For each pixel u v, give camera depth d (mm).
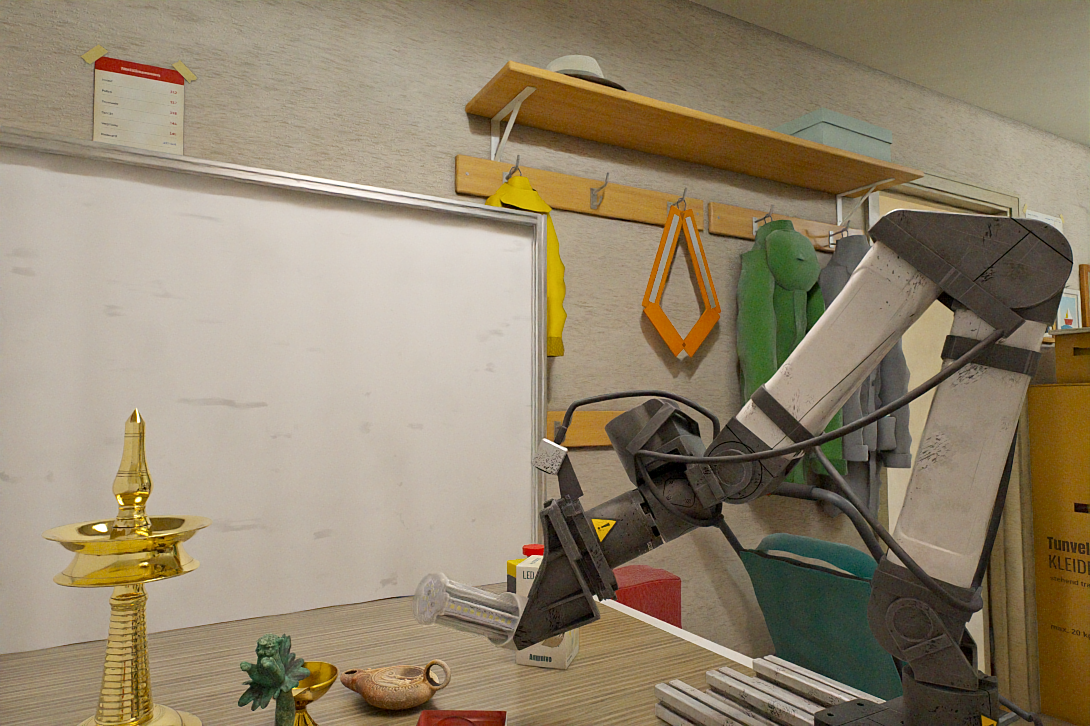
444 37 1641
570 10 1820
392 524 1110
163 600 939
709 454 588
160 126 1338
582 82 1524
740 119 2100
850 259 2108
